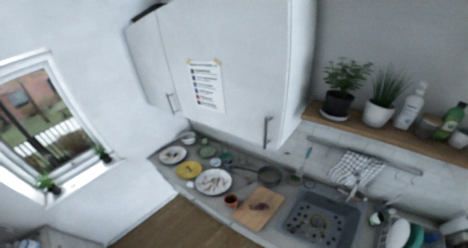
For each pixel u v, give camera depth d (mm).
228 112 652
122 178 1182
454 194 399
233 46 438
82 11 514
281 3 279
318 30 500
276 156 1133
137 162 1272
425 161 474
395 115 500
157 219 1538
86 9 524
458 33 196
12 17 264
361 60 476
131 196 1307
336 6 396
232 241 1314
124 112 1037
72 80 665
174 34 542
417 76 367
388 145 577
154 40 642
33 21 350
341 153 777
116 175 1126
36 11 334
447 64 271
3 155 482
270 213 825
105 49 744
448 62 265
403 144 381
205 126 1479
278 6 288
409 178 564
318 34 511
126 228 1329
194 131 1683
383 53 407
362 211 739
